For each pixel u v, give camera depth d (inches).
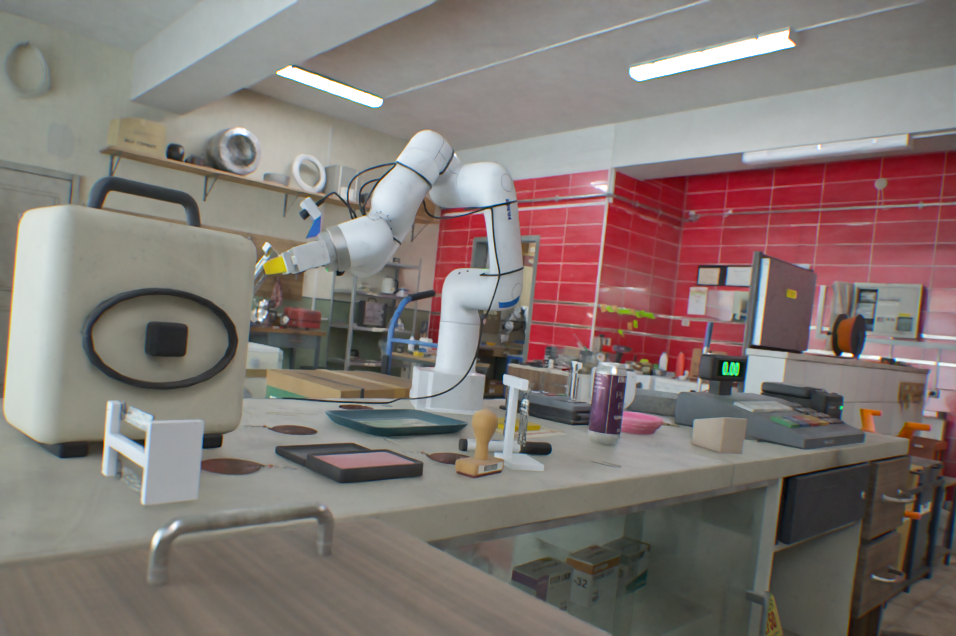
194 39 197.04
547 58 210.80
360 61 230.03
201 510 21.58
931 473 138.47
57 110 229.07
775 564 66.00
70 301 25.37
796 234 268.83
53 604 14.52
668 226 299.07
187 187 260.50
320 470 27.88
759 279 127.47
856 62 189.01
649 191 286.81
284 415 41.89
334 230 43.60
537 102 252.84
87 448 26.60
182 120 256.79
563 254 283.32
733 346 285.86
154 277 27.63
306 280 298.44
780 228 273.71
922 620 119.29
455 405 51.06
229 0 178.92
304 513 18.60
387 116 291.13
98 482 23.39
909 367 172.12
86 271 25.68
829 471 52.90
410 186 45.68
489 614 16.44
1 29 216.35
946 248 230.68
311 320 275.80
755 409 55.40
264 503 23.08
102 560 17.16
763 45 178.35
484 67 222.46
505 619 16.25
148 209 251.81
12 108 220.49
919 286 232.53
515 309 362.59
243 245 30.56
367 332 322.52
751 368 125.79
